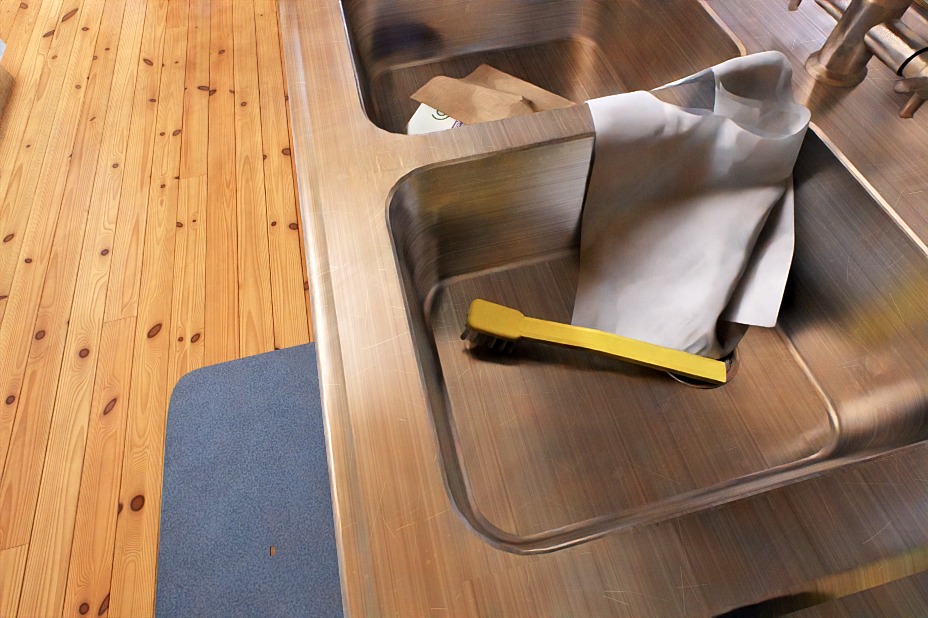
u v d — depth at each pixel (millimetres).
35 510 1148
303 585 1054
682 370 482
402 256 446
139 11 2194
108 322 1396
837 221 437
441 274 550
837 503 284
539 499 442
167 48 2050
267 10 2178
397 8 694
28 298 1443
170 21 2149
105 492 1164
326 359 335
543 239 547
